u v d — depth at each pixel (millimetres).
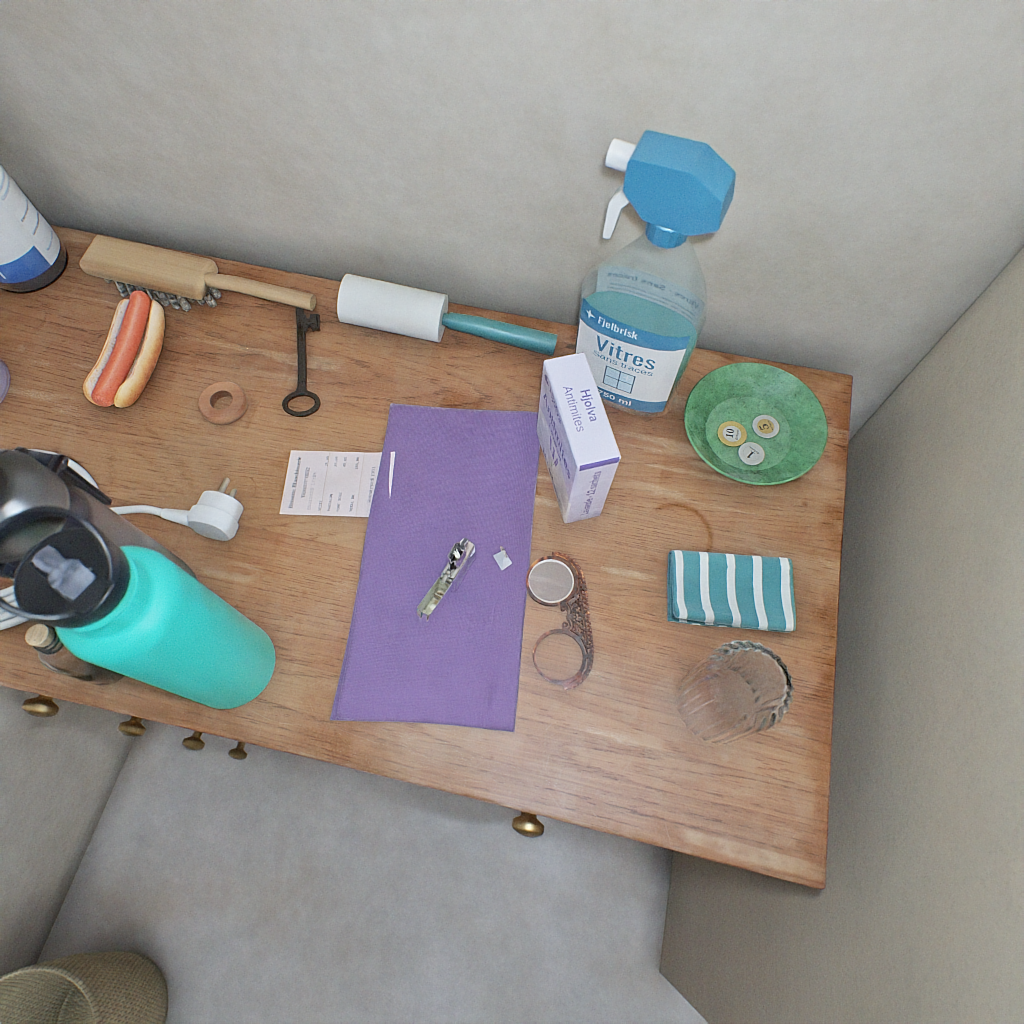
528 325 751
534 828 660
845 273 639
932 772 543
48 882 1254
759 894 848
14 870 1162
